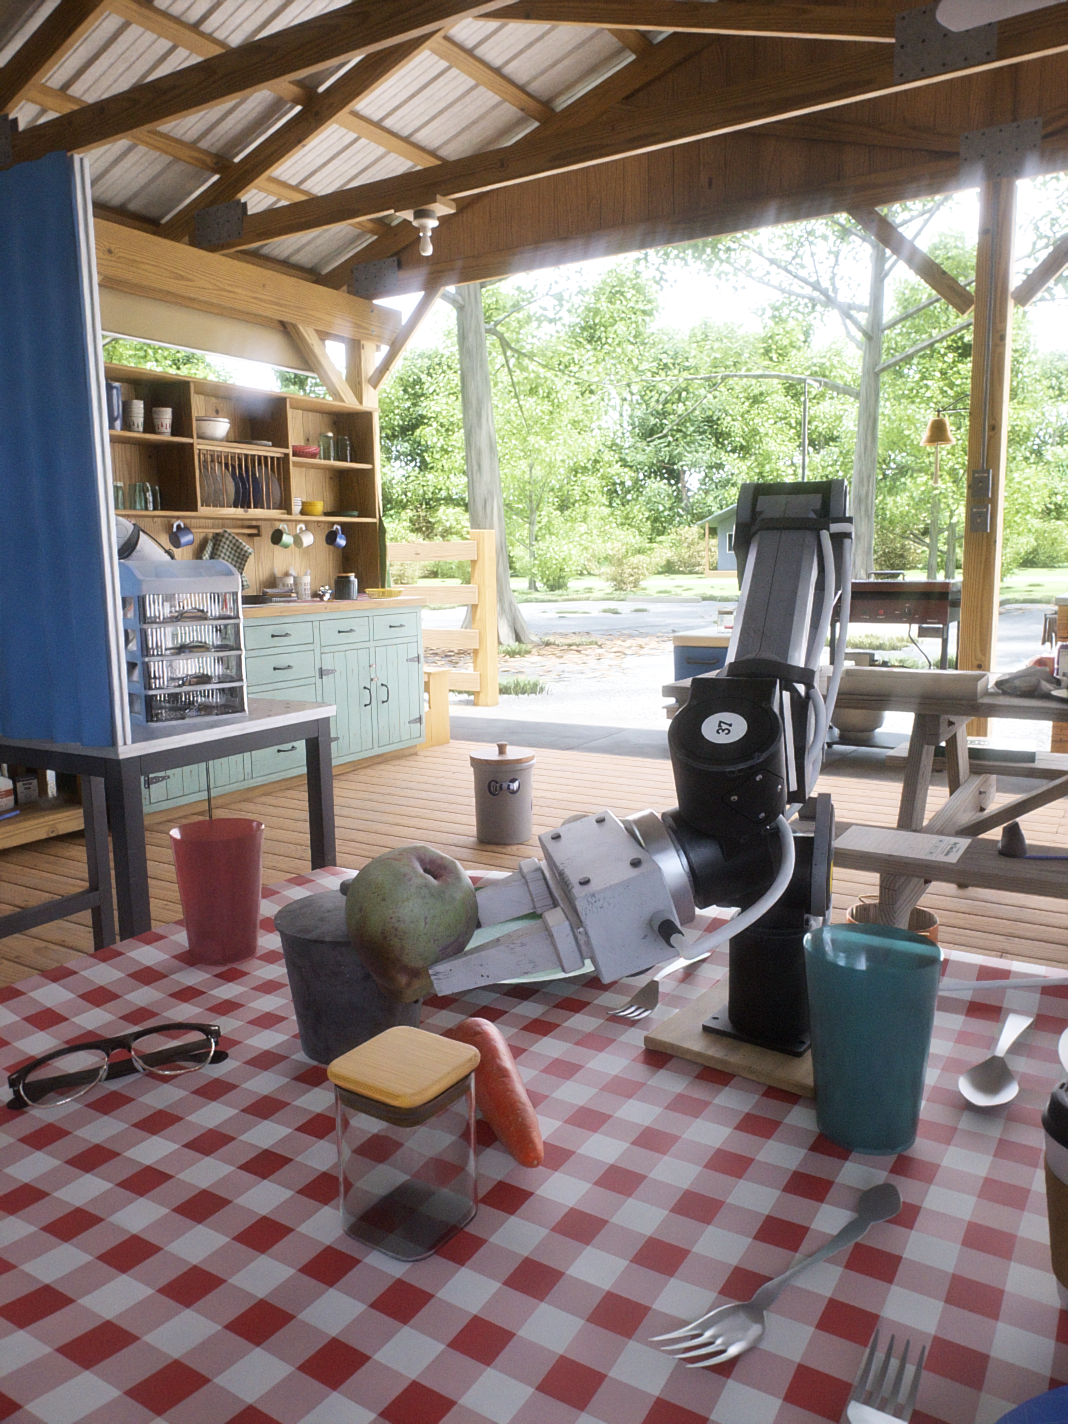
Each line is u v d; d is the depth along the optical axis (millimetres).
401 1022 777
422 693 5977
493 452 12376
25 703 2008
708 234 5122
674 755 533
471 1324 508
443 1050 581
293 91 4711
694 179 5163
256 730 2213
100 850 2892
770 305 23265
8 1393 453
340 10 3200
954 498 28979
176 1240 574
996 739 3543
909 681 2671
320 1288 535
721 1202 601
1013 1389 463
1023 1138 661
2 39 4000
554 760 5784
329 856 2453
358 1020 758
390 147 5341
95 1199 613
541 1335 500
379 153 5431
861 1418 443
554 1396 464
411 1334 502
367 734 5590
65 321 1804
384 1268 549
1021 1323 503
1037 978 863
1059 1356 482
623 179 5359
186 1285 538
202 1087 742
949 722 2757
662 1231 576
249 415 5496
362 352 6298
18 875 3802
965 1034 803
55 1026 836
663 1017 842
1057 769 3251
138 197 5204
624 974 530
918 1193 606
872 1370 476
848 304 18952
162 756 2017
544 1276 541
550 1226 582
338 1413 454
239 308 5439
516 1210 596
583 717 7307
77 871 3839
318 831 2436
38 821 4102
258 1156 655
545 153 4213
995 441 4523
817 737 628
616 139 4046
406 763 5767
